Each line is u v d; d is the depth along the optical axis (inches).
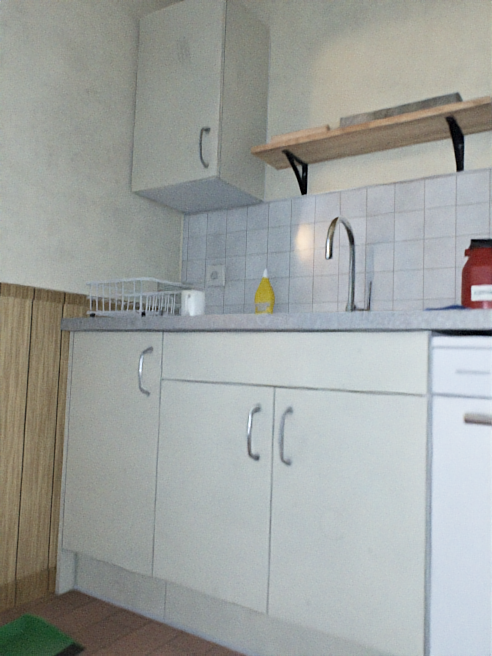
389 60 75.76
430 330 48.10
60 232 72.98
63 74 73.56
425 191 71.31
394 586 47.56
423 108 65.65
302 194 81.15
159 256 89.43
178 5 80.41
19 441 67.61
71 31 74.73
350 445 50.70
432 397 46.35
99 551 67.14
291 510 53.46
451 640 43.95
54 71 72.34
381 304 73.38
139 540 63.77
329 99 80.37
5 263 66.17
